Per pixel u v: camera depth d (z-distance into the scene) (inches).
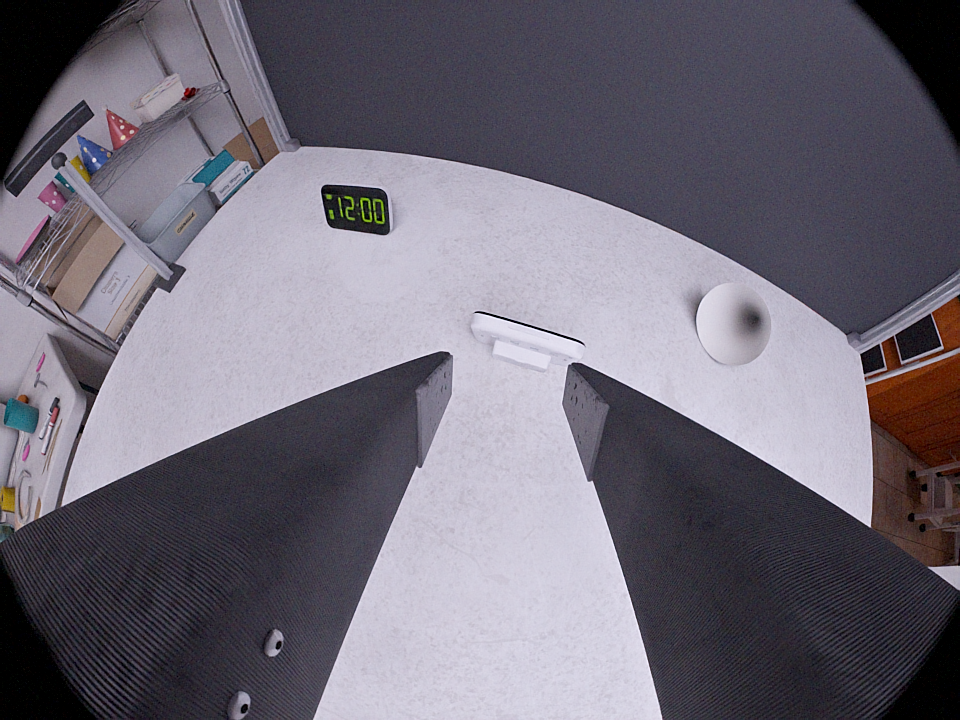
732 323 16.64
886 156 6.48
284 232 18.45
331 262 17.39
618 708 9.15
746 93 9.43
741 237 17.40
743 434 14.37
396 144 21.30
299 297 16.40
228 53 25.03
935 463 36.21
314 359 15.01
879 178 7.72
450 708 9.23
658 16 8.13
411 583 11.47
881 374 37.27
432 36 12.55
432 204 19.46
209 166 30.09
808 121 8.49
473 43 12.62
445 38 12.57
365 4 10.62
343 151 22.39
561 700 9.47
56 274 15.68
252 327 15.59
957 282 6.50
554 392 14.89
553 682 9.86
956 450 27.42
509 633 10.80
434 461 13.49
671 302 17.31
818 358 16.69
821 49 4.93
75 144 12.09
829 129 7.98
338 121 19.98
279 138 21.25
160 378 14.07
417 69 14.90
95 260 17.91
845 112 6.59
